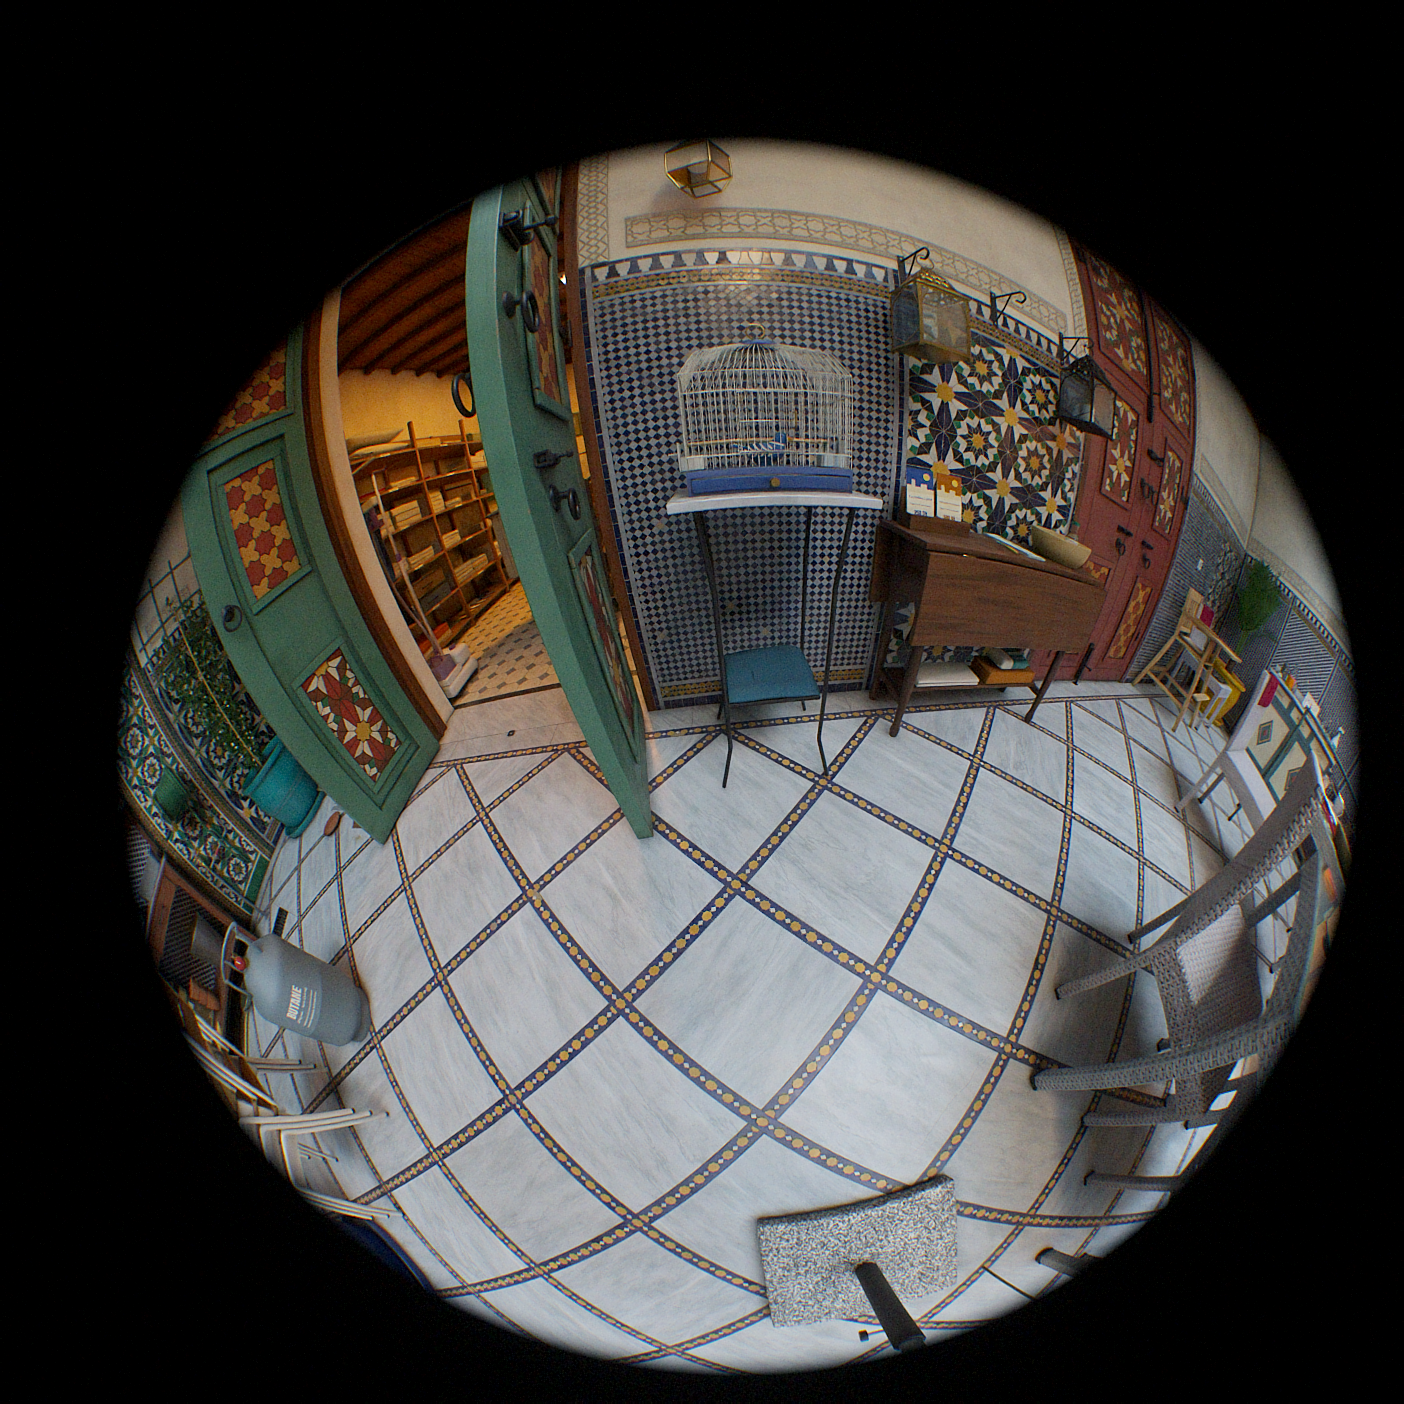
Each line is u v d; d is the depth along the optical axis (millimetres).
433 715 1434
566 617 556
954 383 557
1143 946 551
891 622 1177
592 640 738
